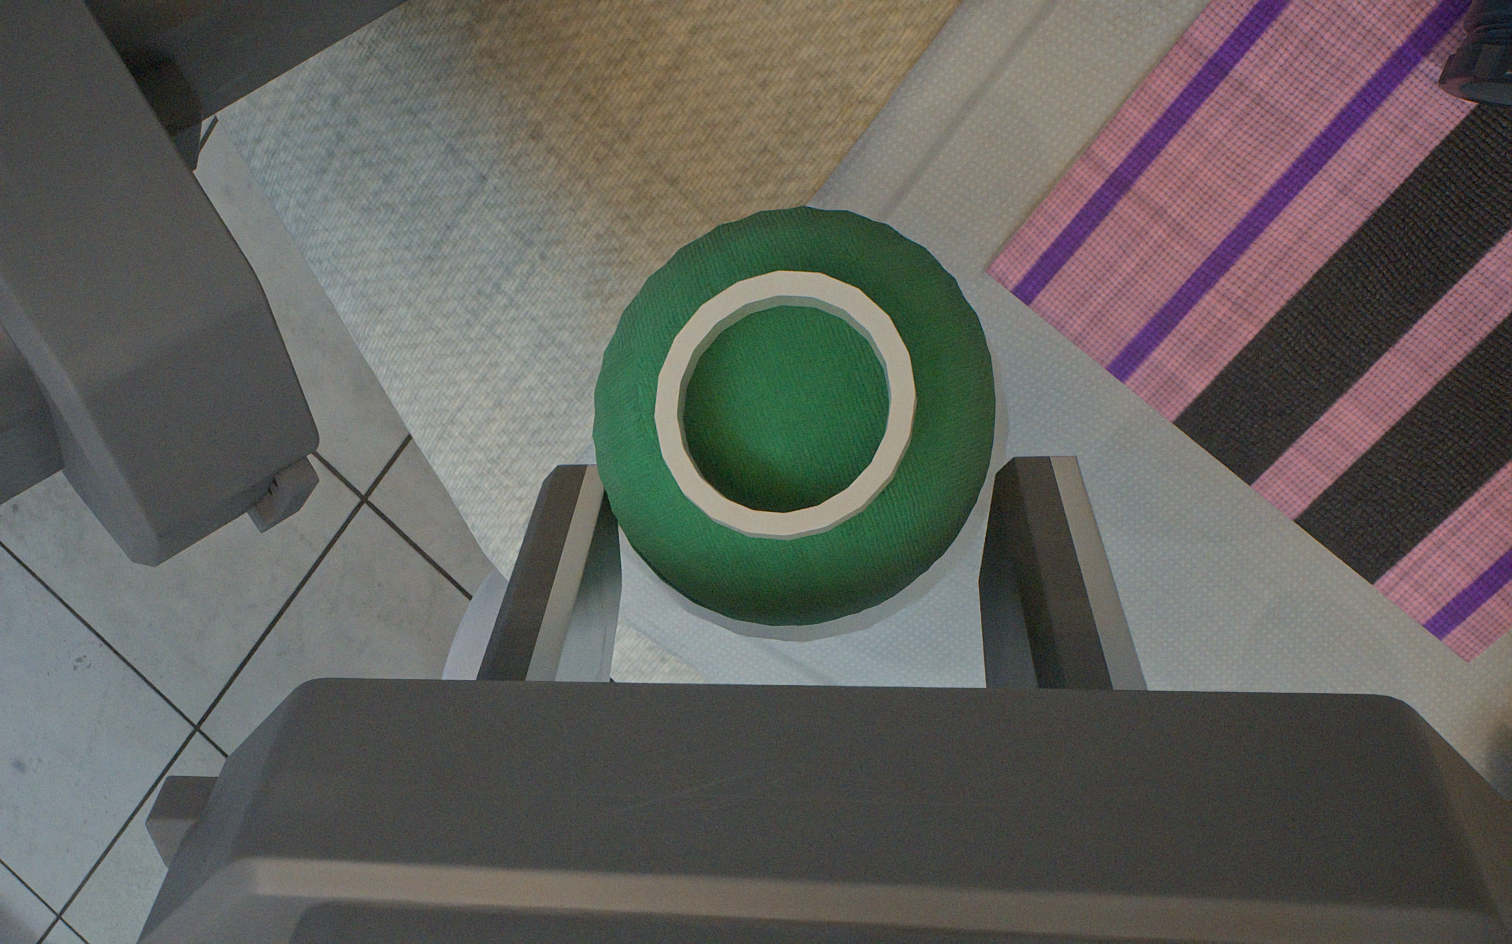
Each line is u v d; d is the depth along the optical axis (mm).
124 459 138
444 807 108
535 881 102
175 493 145
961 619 293
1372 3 238
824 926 98
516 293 304
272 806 111
